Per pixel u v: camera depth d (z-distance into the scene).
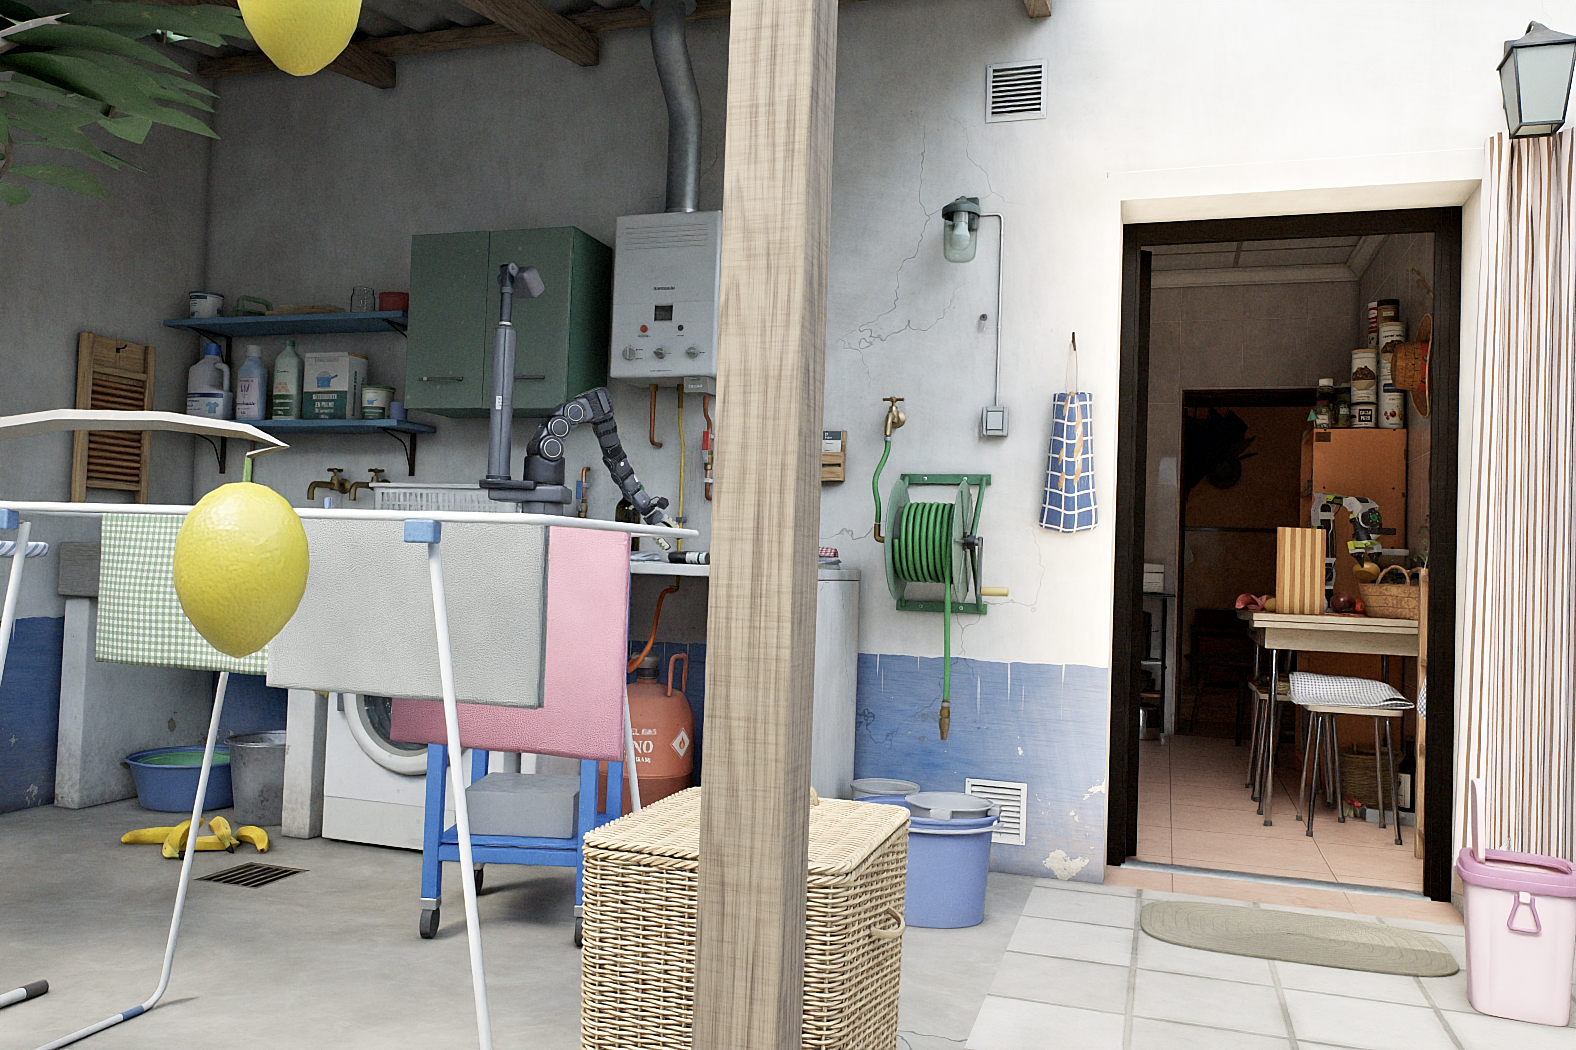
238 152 4.390
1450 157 3.126
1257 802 4.641
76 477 3.871
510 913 2.855
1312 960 2.690
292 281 4.287
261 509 0.530
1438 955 2.761
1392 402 5.021
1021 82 3.485
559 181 3.960
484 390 3.692
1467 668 3.030
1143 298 3.673
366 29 4.029
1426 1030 2.313
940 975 2.527
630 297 3.615
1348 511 5.048
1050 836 3.369
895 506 3.270
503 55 4.050
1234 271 6.525
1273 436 9.965
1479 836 2.427
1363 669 5.003
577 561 1.867
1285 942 2.818
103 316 4.003
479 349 3.705
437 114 4.124
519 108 4.021
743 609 1.160
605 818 2.937
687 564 3.154
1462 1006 2.453
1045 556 3.408
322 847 3.420
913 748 3.503
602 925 1.485
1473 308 3.175
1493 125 3.097
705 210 3.556
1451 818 3.267
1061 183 3.441
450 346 3.738
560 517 1.495
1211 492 10.100
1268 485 9.961
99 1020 2.131
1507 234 3.033
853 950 1.455
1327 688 4.227
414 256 3.795
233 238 4.379
